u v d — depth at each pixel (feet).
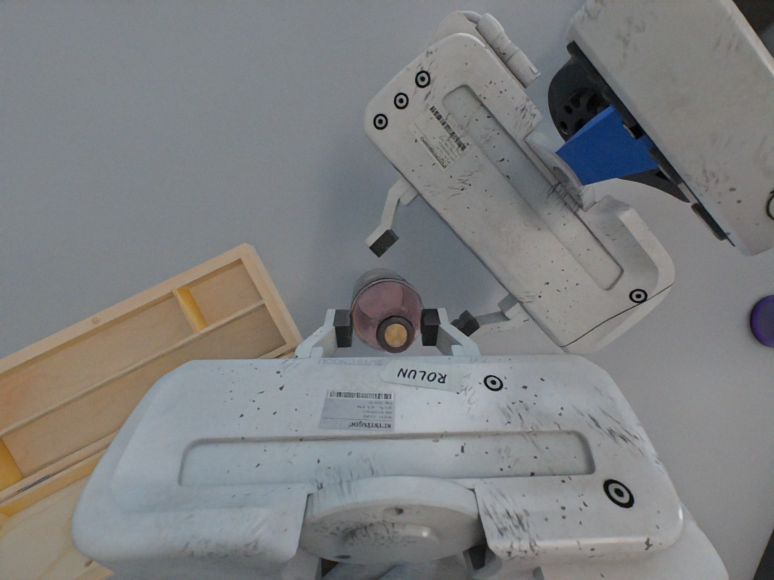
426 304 1.041
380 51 1.033
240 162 0.986
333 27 1.019
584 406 0.394
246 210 0.986
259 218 0.990
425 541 0.306
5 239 0.917
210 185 0.976
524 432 0.370
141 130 0.957
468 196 0.558
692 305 1.140
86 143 0.941
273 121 0.997
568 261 0.569
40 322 0.924
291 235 0.999
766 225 0.285
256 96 0.992
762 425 1.164
